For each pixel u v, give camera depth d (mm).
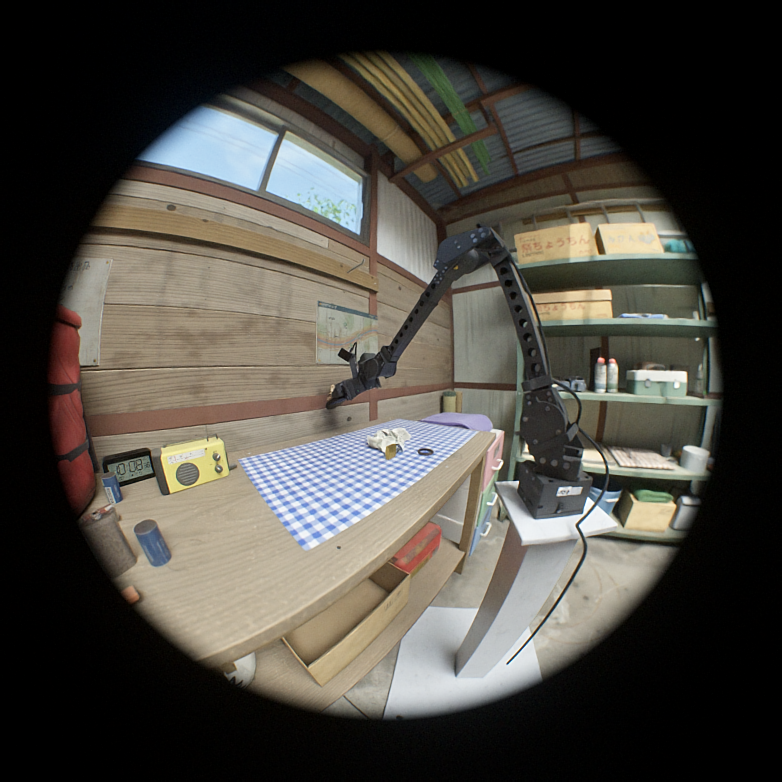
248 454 548
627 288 849
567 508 230
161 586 102
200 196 381
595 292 775
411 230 1460
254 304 600
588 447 1052
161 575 115
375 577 633
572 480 227
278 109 497
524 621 239
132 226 246
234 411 568
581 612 377
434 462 534
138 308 327
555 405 255
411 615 487
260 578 168
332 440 728
